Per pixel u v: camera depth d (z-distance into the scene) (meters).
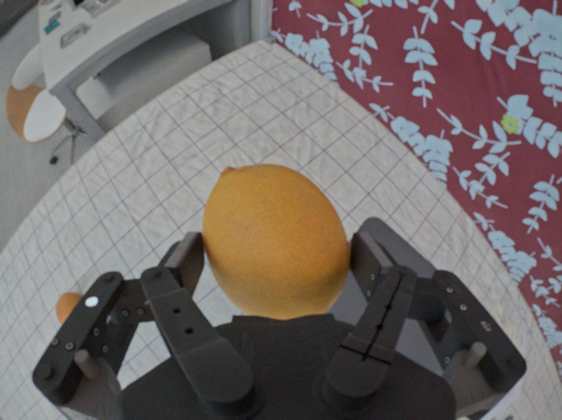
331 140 0.465
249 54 0.527
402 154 0.471
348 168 0.449
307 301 0.109
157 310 0.061
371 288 0.103
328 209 0.119
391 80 0.393
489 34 0.197
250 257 0.105
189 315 0.061
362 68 0.424
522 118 0.233
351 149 0.462
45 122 0.870
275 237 0.104
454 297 0.073
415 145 0.454
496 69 0.224
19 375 0.243
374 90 0.441
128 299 0.078
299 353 0.058
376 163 0.458
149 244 0.378
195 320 0.059
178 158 0.429
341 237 0.121
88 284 0.344
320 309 0.116
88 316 0.058
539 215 0.282
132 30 0.525
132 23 0.529
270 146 0.450
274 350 0.058
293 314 0.112
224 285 0.118
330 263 0.112
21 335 0.280
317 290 0.109
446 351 0.068
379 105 0.459
